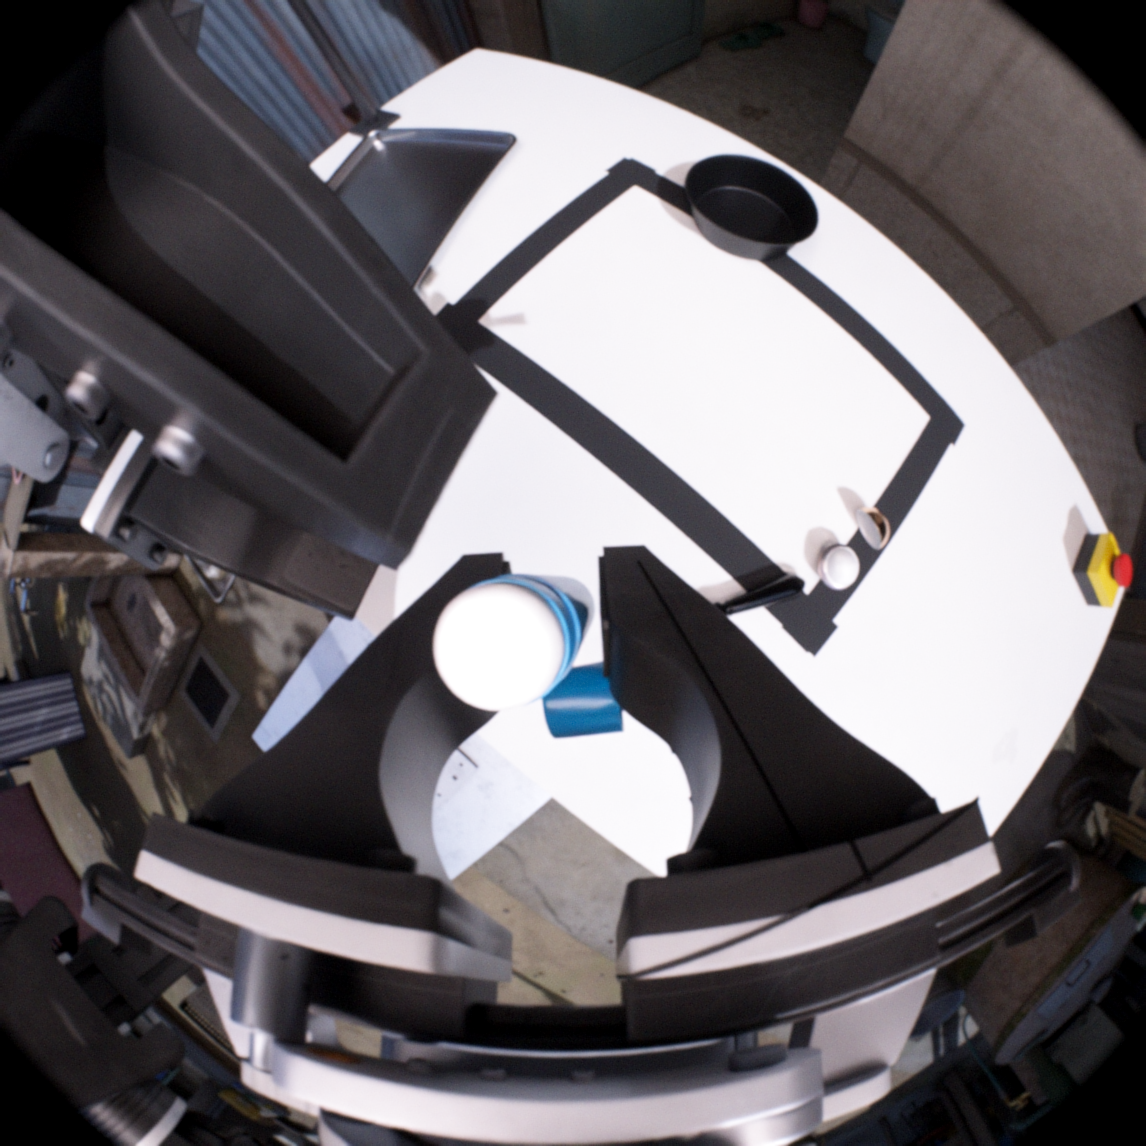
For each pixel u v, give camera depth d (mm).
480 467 433
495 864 1225
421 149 430
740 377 409
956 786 393
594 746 430
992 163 302
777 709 63
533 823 1211
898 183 509
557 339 423
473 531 435
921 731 398
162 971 188
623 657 81
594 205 415
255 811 53
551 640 52
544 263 422
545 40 786
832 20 954
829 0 827
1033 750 379
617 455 421
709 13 876
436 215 430
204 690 1307
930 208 501
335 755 61
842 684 407
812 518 406
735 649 73
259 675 1280
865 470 399
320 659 751
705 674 69
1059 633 373
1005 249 429
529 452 428
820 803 51
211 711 1304
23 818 971
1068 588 370
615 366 419
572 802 433
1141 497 937
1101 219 188
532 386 426
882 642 402
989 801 387
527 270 423
